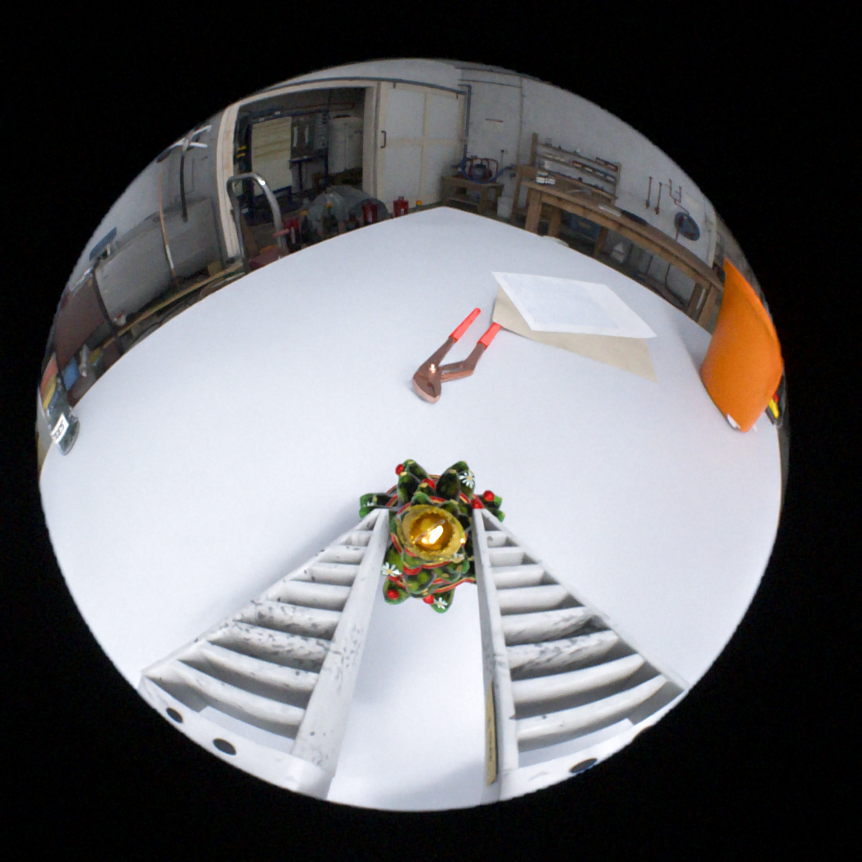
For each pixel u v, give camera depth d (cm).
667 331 56.7
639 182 227.0
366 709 19.6
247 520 29.1
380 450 34.8
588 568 27.4
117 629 18.2
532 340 48.1
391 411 38.1
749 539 26.4
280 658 5.5
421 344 45.8
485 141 317.9
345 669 5.3
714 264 307.0
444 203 383.1
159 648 19.2
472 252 68.6
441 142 313.8
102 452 32.0
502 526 9.6
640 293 67.3
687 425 39.5
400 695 20.6
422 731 18.5
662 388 44.1
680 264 134.2
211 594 24.2
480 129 304.9
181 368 42.2
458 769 15.5
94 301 84.7
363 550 8.6
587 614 5.6
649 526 29.8
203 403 38.0
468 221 85.4
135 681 13.8
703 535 28.4
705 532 28.6
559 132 243.4
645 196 236.9
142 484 30.1
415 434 36.3
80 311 77.5
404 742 17.7
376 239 71.5
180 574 24.8
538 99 206.0
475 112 282.6
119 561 23.8
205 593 24.1
